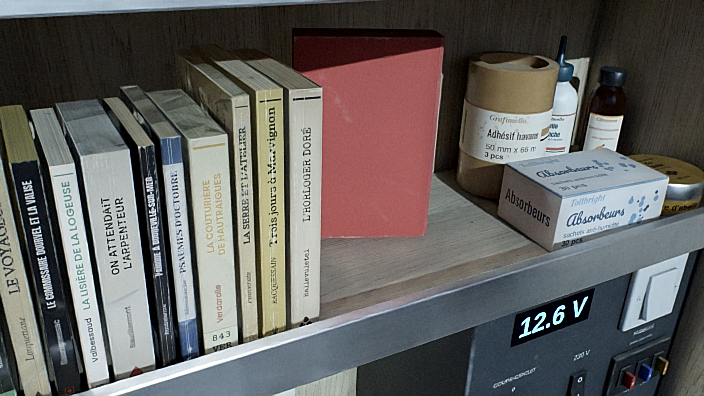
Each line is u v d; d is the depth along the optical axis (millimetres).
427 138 604
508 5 753
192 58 466
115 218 381
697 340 799
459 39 738
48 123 411
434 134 606
